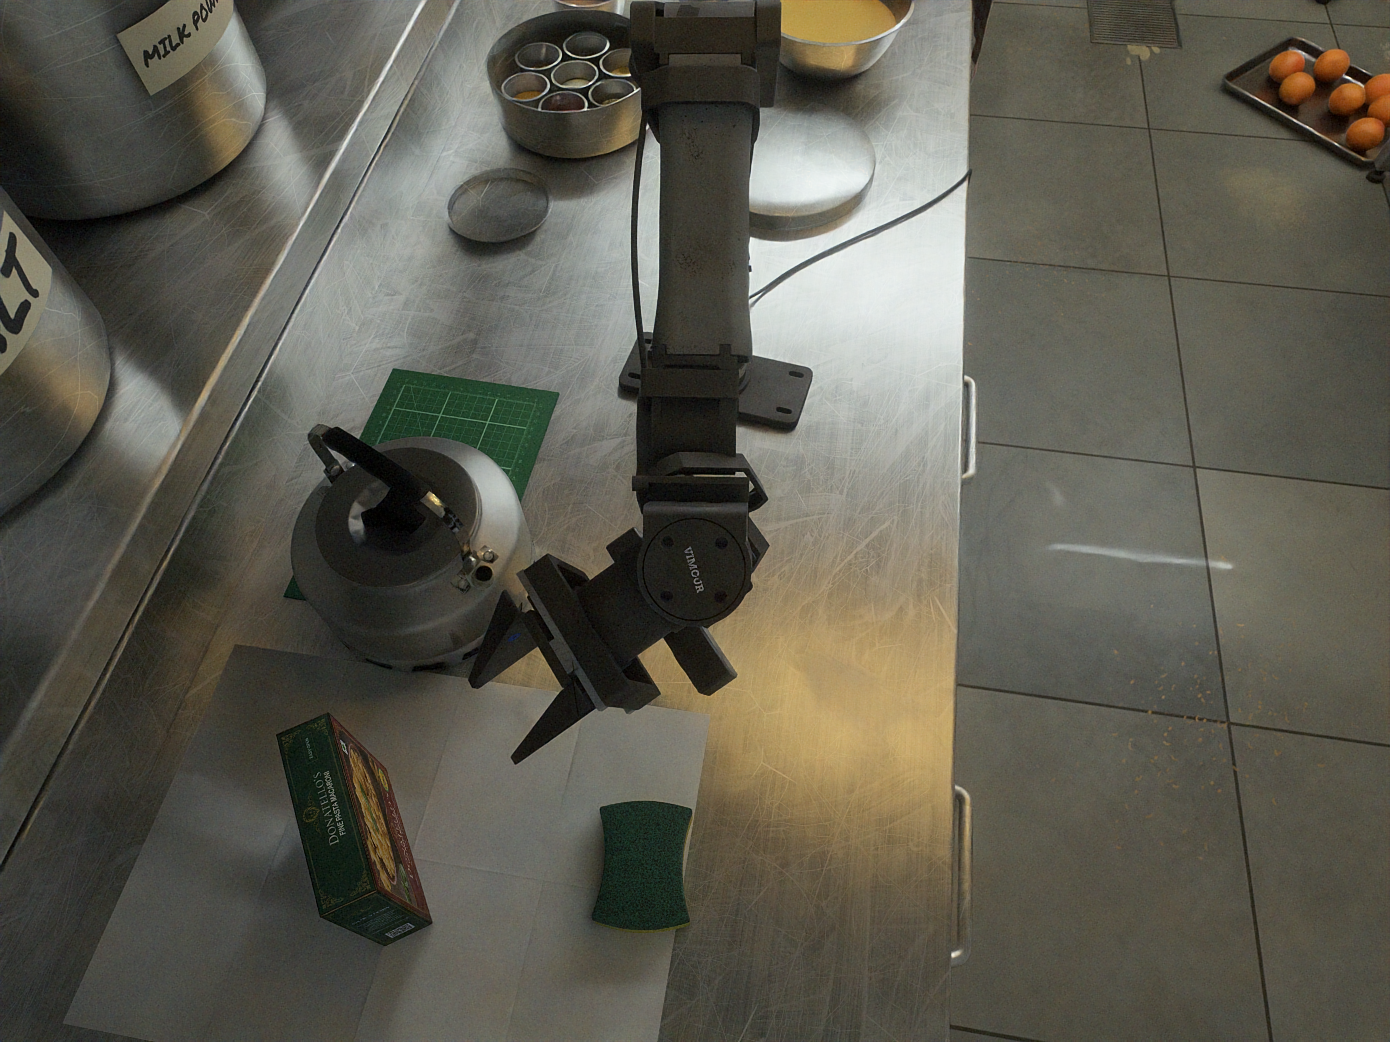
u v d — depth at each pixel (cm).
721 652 64.1
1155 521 185.6
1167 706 165.8
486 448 92.1
